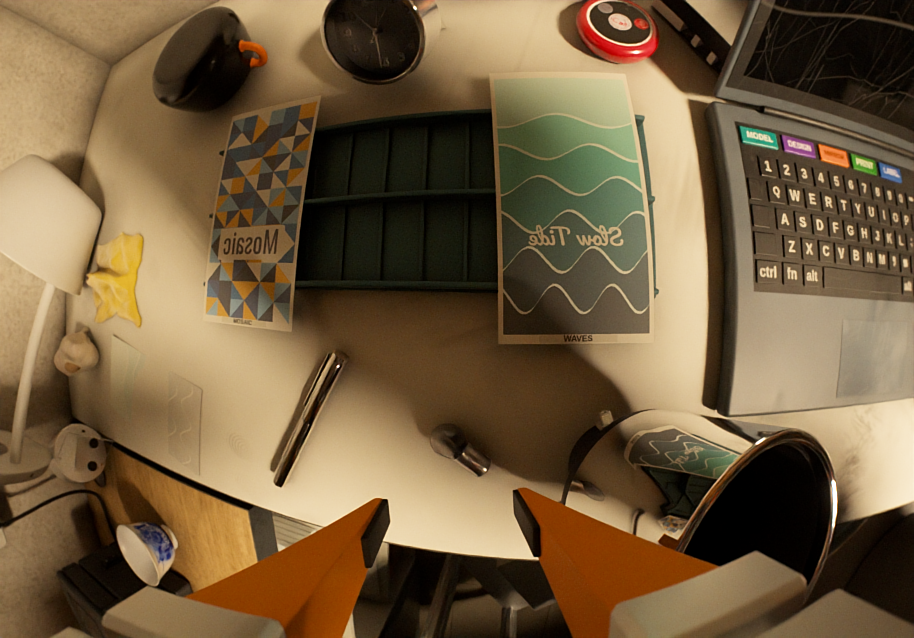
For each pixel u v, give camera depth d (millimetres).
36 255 214
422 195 225
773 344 173
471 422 232
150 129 312
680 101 202
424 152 234
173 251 292
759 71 145
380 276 240
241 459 273
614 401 213
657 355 208
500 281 213
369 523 87
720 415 196
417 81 242
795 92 145
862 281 152
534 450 224
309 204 242
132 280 304
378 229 242
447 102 237
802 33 108
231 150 258
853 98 124
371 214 243
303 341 258
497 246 214
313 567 55
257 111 253
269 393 265
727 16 160
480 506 230
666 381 206
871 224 149
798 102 150
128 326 310
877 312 148
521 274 211
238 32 229
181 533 297
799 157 165
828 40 102
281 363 262
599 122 200
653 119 207
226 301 255
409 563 1020
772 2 102
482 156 228
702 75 196
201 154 287
